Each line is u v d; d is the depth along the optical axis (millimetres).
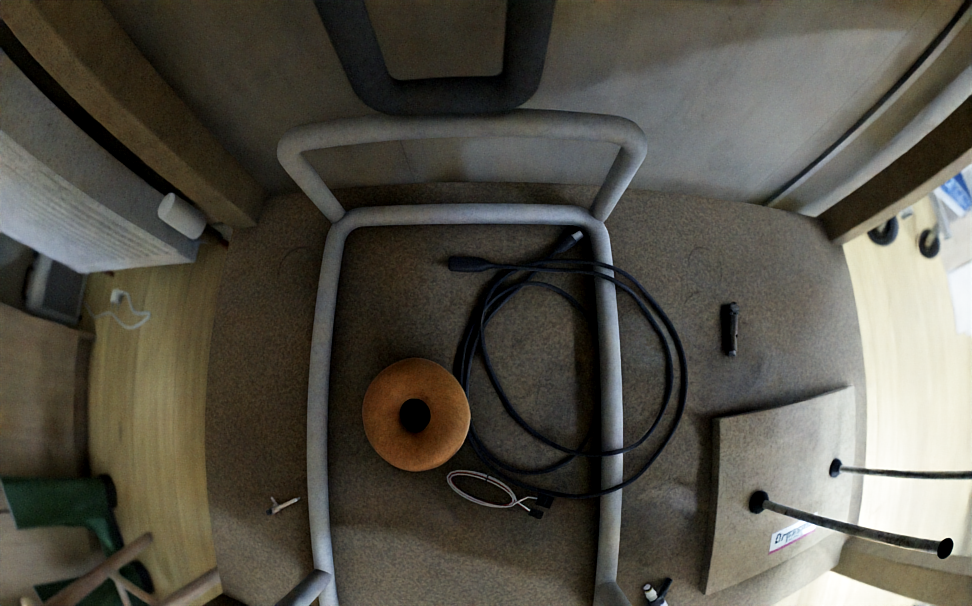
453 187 382
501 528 284
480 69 269
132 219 277
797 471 271
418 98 191
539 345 334
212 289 545
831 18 125
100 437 432
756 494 264
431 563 272
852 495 261
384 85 181
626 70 257
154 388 483
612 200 307
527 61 161
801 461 274
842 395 293
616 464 281
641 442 290
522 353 331
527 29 140
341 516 283
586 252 361
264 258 360
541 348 333
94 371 480
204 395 487
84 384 454
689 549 269
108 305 532
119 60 112
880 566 143
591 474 298
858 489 262
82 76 84
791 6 137
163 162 217
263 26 186
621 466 283
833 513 246
